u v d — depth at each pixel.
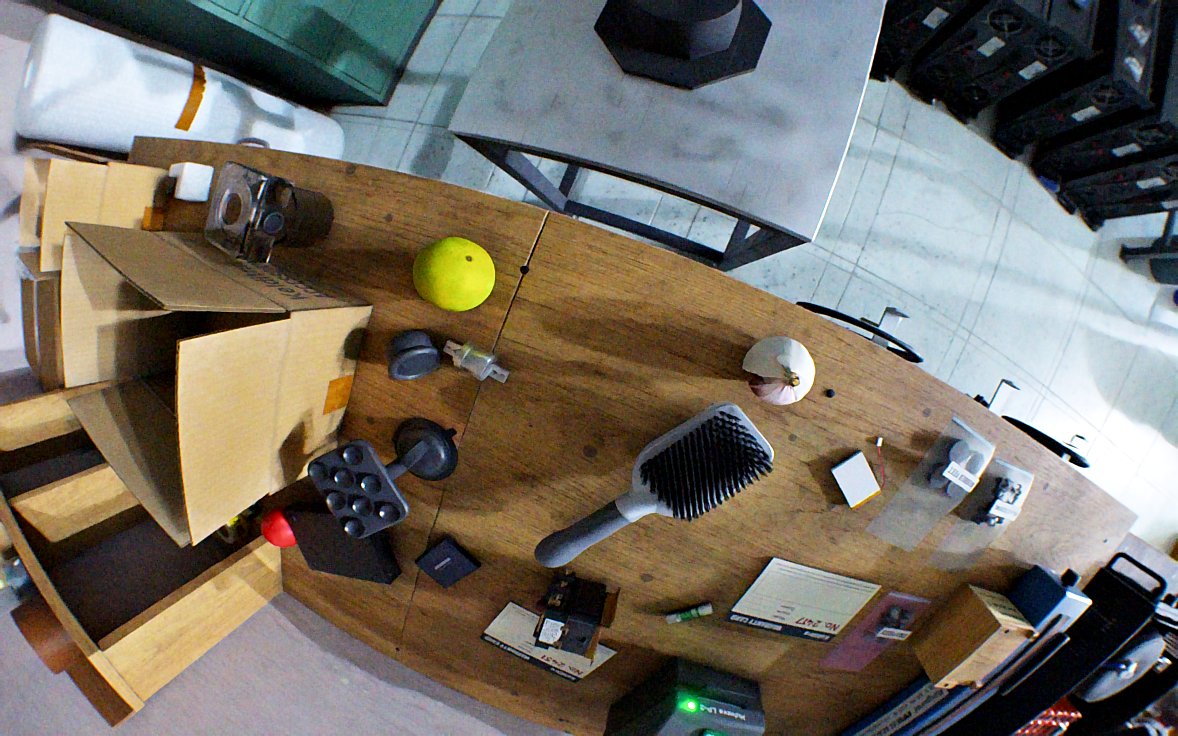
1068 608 0.217
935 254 0.916
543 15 0.388
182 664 0.346
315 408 0.379
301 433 0.372
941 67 0.660
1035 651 0.233
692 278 0.325
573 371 0.366
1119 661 0.221
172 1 0.377
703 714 0.333
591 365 0.361
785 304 0.312
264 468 0.331
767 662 0.399
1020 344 0.884
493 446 0.403
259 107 0.836
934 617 0.331
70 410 0.521
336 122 1.205
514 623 0.459
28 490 0.399
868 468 0.319
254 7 0.529
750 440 0.307
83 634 0.210
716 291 0.323
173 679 0.331
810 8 0.311
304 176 0.382
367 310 0.390
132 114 0.506
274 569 0.546
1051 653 0.220
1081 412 0.836
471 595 0.465
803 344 0.315
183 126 0.653
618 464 0.378
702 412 0.324
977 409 0.283
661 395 0.354
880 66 0.779
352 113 1.211
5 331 0.534
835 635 0.371
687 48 0.341
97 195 0.326
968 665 0.260
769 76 0.355
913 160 0.861
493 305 0.368
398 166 1.225
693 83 0.372
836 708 0.398
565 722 0.509
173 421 0.363
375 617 0.531
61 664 0.196
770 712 0.421
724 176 0.402
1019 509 0.266
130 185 0.372
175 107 0.595
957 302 0.928
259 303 0.269
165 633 0.316
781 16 0.325
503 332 0.372
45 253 0.279
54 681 0.206
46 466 0.470
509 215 0.345
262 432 0.311
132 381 0.374
